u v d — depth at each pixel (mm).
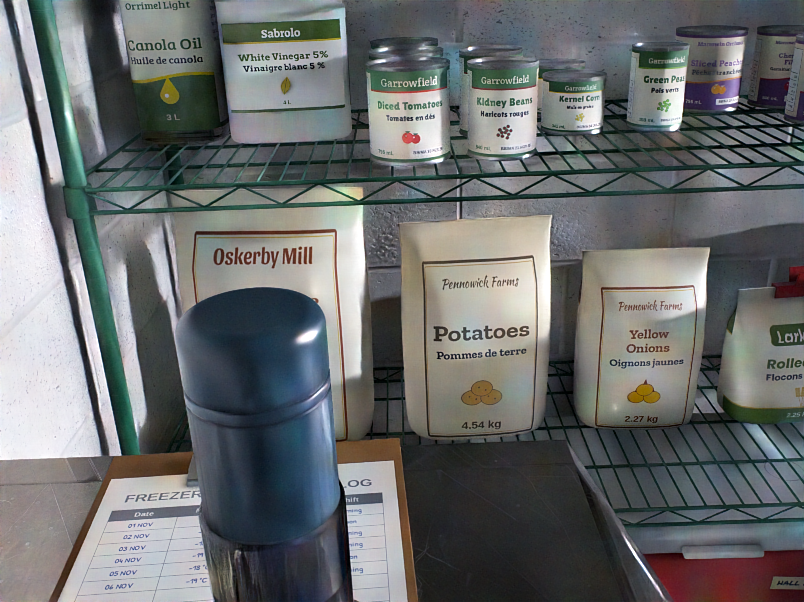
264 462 168
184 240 1226
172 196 1231
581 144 1428
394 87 956
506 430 1316
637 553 663
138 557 530
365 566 515
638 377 1283
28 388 897
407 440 1673
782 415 1322
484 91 972
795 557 1239
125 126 1252
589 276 1273
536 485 591
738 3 1336
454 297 1220
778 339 1270
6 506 591
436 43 1216
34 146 935
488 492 586
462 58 1100
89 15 1119
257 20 1071
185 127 1136
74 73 1059
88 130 1100
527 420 1315
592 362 1292
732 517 1252
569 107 1103
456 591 497
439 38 1353
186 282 1228
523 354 1264
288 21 1073
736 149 1434
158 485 602
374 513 563
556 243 1502
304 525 178
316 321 168
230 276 1205
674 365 1277
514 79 959
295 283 1201
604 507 620
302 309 170
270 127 1128
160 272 1405
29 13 934
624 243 1504
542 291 1241
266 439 166
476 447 639
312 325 166
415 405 1305
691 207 1477
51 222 973
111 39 1204
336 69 1107
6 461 645
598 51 1364
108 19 1194
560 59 1282
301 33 1080
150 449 1315
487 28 1348
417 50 1133
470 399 1282
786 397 1306
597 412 1321
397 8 1334
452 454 631
